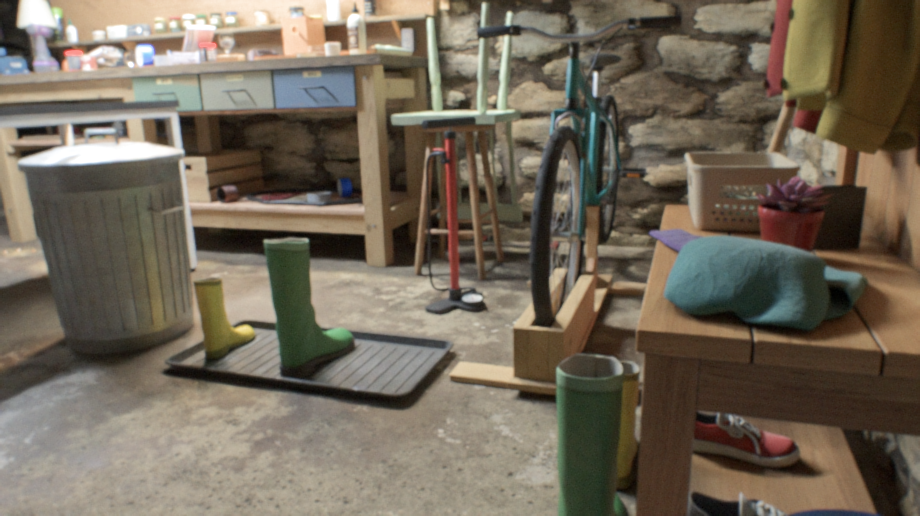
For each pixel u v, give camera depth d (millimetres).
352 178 3488
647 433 805
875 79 927
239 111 2904
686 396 776
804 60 954
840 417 723
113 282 1904
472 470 1305
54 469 1342
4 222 4233
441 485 1258
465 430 1461
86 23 3744
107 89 3115
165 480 1296
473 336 2020
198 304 1840
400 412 1552
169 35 3456
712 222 1264
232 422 1524
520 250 3082
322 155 3531
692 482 1085
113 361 1900
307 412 1564
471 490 1239
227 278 2748
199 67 2864
